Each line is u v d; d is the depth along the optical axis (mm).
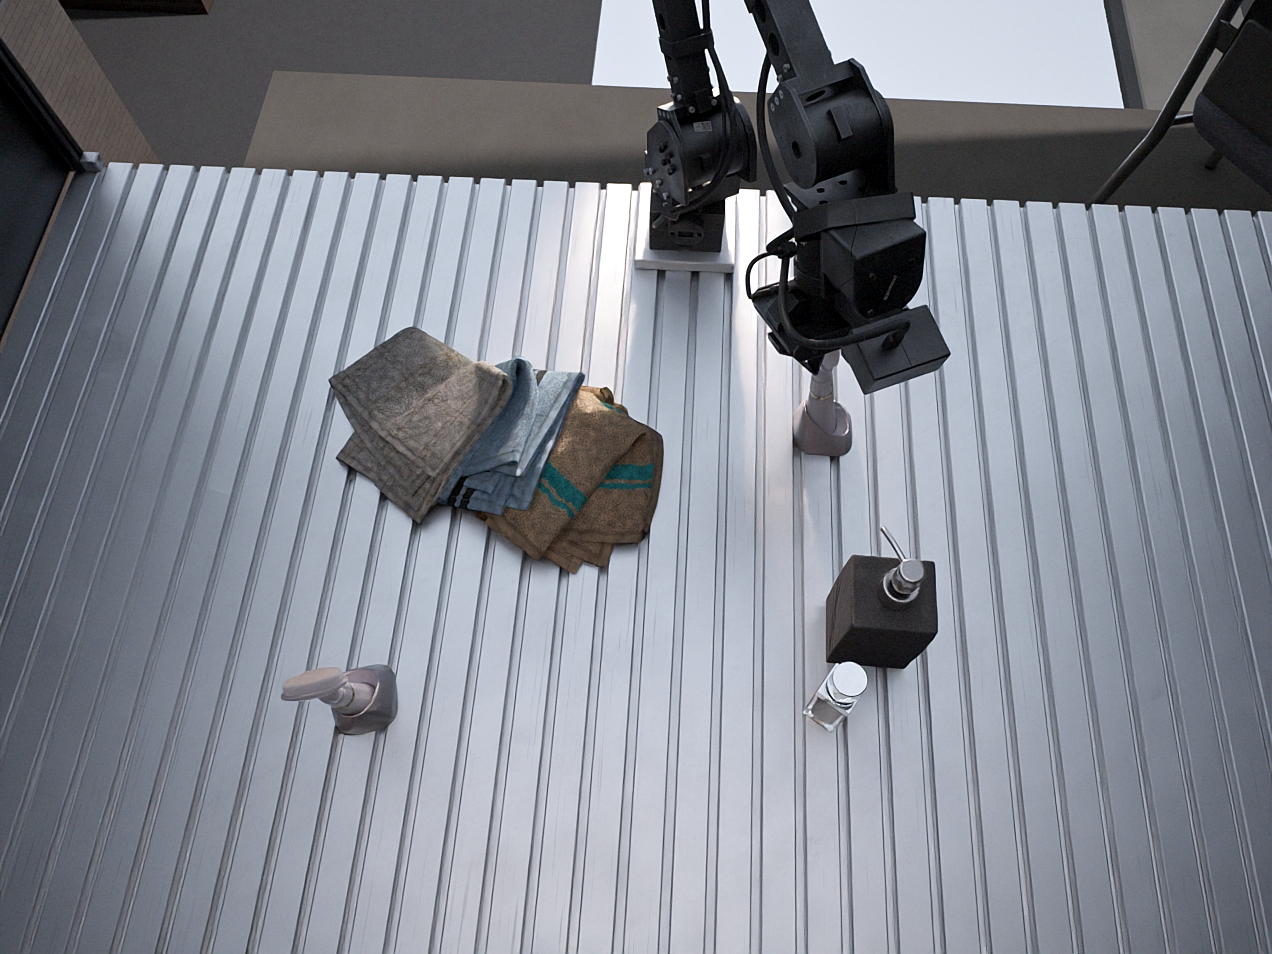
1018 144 2195
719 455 1034
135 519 1009
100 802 888
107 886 857
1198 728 905
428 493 986
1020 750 899
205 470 1041
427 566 983
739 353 1087
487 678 933
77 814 884
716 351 1089
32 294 1133
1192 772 889
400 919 843
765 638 947
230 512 1019
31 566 988
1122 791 882
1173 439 1035
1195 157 2173
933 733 906
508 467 963
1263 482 1012
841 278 740
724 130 954
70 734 915
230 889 855
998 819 873
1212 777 887
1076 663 933
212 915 852
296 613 963
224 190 1213
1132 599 960
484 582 987
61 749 909
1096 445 1035
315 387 1075
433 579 977
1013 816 874
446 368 1060
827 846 865
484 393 991
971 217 1166
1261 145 1596
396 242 1160
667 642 946
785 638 947
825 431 1005
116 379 1082
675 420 1052
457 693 927
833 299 812
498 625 956
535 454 960
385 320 1126
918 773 891
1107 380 1067
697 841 868
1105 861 857
